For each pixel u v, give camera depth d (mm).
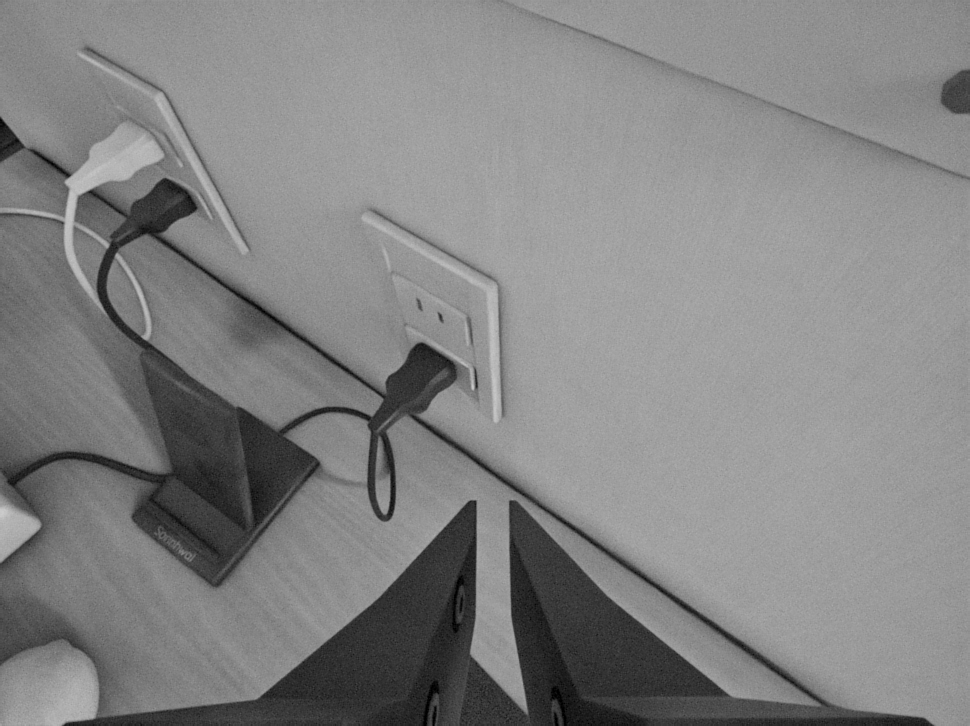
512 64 170
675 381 230
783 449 219
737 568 316
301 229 352
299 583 415
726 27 121
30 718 329
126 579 420
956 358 150
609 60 150
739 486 256
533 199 206
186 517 431
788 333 178
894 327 154
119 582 419
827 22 110
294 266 407
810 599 290
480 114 192
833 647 312
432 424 472
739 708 54
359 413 475
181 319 533
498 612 402
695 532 316
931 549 208
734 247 168
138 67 331
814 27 112
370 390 492
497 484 447
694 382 223
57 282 559
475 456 462
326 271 376
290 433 473
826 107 120
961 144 111
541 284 240
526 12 155
